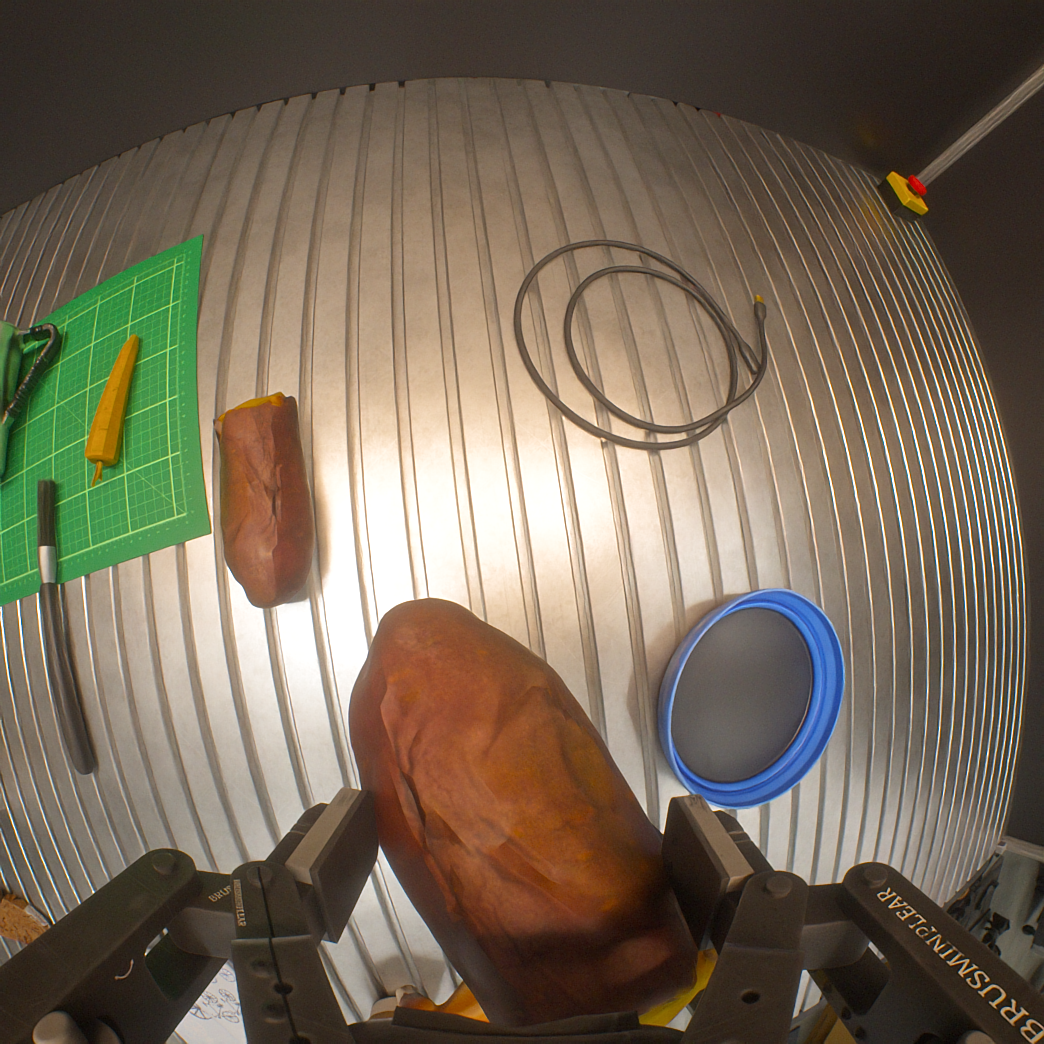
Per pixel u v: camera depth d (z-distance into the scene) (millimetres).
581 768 105
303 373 344
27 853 210
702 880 71
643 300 394
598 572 351
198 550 305
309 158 367
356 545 328
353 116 384
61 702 239
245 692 297
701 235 422
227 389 325
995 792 415
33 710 247
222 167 351
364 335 349
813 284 444
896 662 391
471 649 117
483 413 355
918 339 475
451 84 412
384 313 354
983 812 402
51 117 212
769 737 351
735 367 393
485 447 351
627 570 368
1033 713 428
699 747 341
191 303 326
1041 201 288
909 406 445
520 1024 60
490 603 336
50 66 157
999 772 419
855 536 399
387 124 387
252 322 335
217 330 329
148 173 335
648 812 342
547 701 113
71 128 245
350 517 329
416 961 278
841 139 480
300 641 310
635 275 397
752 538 377
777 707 355
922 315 490
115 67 208
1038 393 419
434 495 340
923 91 313
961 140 369
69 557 277
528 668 119
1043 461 431
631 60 397
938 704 403
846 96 383
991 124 297
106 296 310
